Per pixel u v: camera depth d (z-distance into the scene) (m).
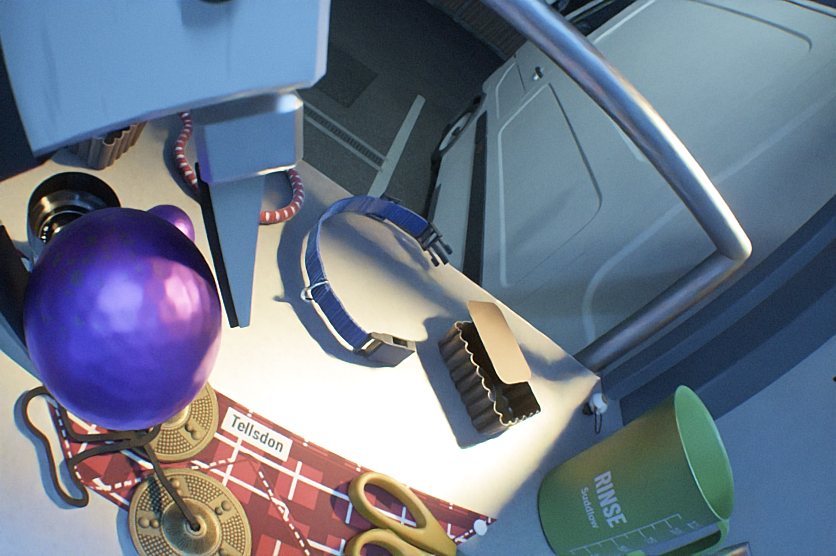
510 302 1.449
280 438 0.271
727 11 1.291
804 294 0.392
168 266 0.069
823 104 0.699
